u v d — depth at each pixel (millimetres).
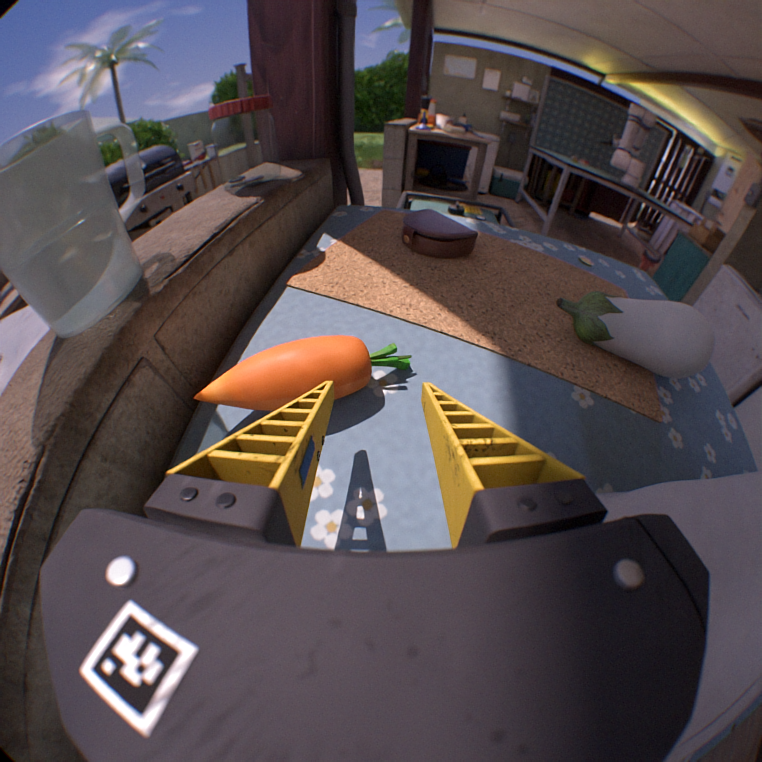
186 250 159
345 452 162
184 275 153
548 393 195
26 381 82
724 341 777
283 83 246
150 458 140
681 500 108
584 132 2168
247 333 217
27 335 194
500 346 218
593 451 167
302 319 228
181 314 158
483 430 93
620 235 3105
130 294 127
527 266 307
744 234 589
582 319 209
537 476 74
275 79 240
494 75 2163
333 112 313
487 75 2185
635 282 339
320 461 158
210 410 172
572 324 245
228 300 210
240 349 206
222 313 205
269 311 234
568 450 167
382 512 142
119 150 3488
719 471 150
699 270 941
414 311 237
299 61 219
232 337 226
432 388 133
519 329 233
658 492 115
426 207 1166
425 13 955
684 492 111
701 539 91
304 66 227
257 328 220
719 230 795
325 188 360
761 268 644
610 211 3344
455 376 200
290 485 66
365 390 189
